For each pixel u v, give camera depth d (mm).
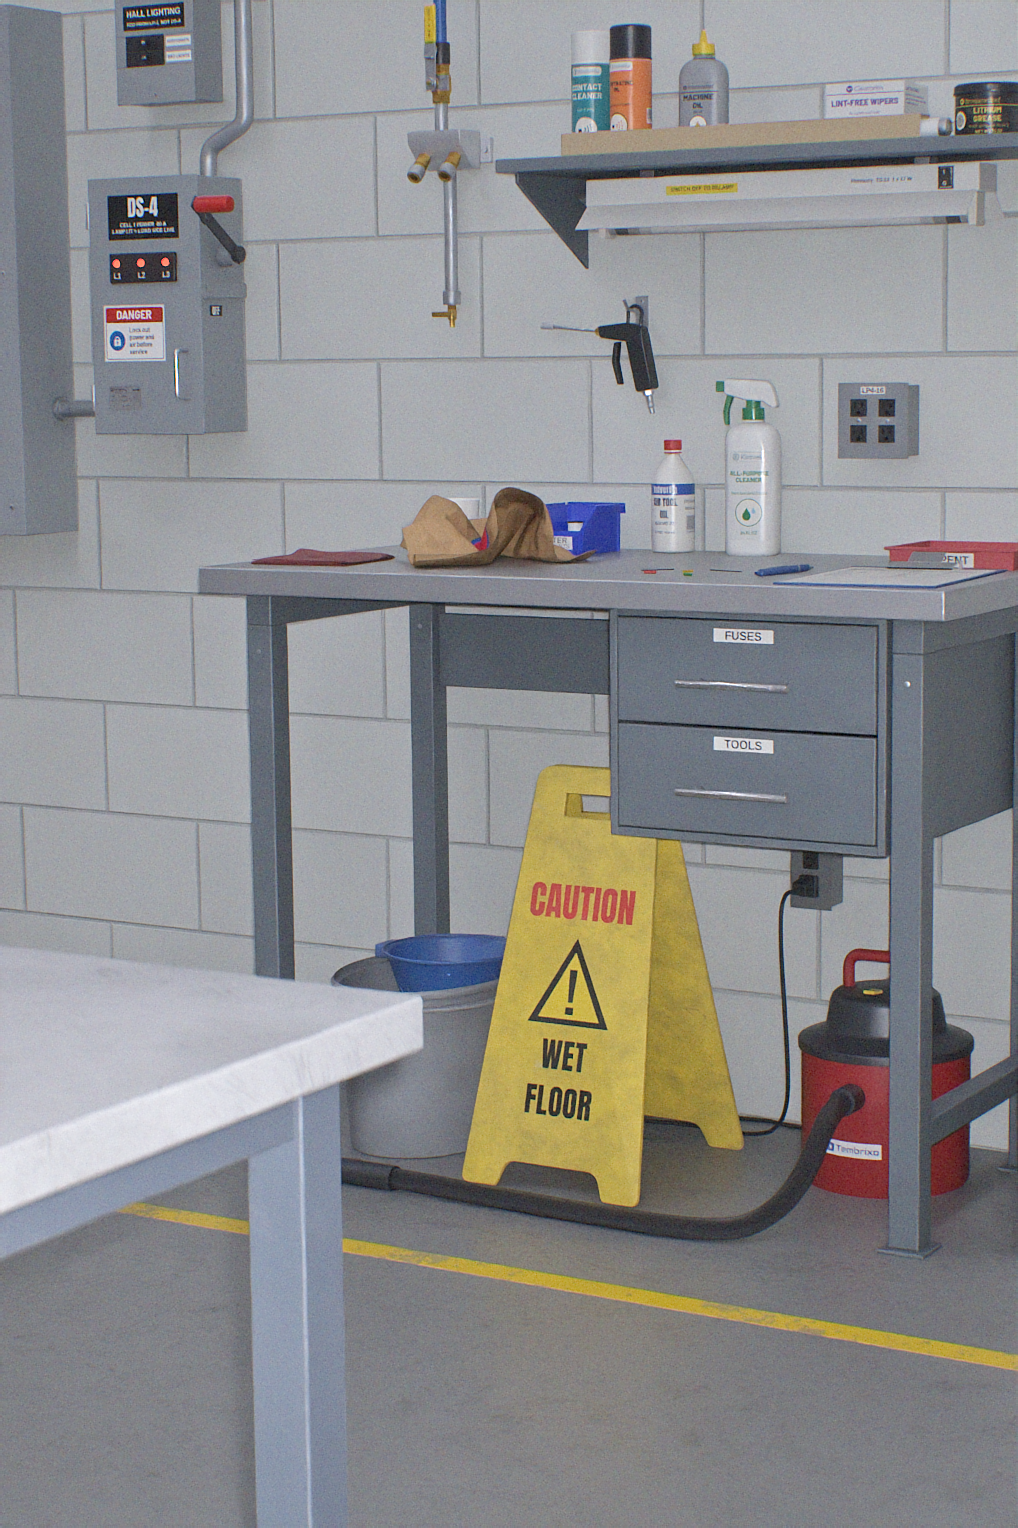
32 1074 1500
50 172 5074
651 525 4528
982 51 4229
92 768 5255
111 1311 3730
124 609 5172
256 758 4382
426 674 4747
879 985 4277
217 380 4899
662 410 4571
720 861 4619
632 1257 3930
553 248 4634
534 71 4612
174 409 4898
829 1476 3153
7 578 5302
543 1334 3623
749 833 3957
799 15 4368
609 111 4471
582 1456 3219
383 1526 3031
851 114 4190
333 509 4915
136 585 5151
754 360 4478
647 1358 3532
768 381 4408
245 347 4963
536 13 4597
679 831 4016
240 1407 3382
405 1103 4406
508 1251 3962
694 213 4293
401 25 4727
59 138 5089
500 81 4646
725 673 3945
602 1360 3527
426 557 4226
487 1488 3130
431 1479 3157
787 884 4563
